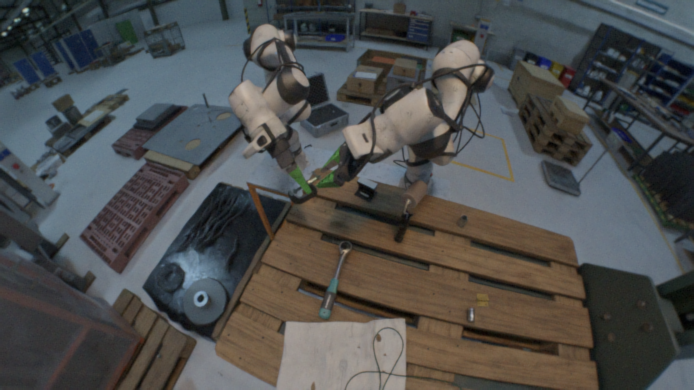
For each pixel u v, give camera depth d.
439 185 1.225
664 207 1.888
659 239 1.714
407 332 0.603
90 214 2.081
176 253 1.661
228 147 2.732
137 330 1.245
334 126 2.839
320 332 0.610
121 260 1.644
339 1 5.697
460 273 0.732
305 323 0.621
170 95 4.039
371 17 5.820
